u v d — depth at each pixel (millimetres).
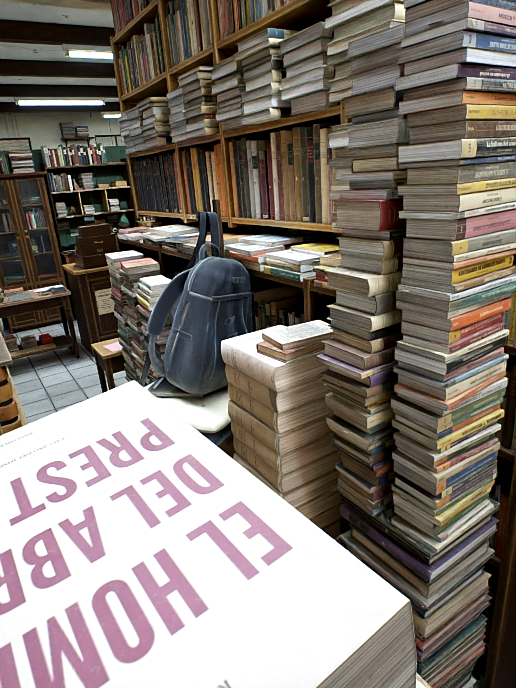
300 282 1429
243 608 168
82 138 9426
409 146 815
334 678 146
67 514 230
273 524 202
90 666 157
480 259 851
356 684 154
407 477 1032
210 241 1872
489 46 728
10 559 209
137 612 174
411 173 840
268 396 1228
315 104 1387
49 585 192
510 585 1241
